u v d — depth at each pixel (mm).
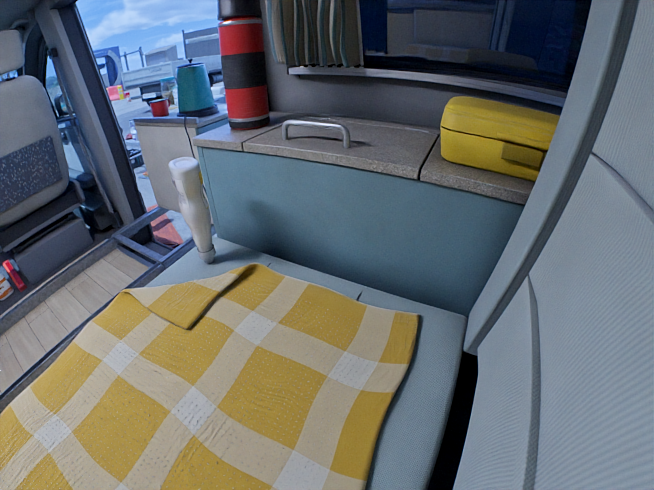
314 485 220
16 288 1056
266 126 518
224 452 245
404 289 454
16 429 217
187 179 384
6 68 621
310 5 449
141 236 1467
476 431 206
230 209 544
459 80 477
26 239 1092
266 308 410
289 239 513
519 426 148
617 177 132
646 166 102
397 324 380
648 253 89
